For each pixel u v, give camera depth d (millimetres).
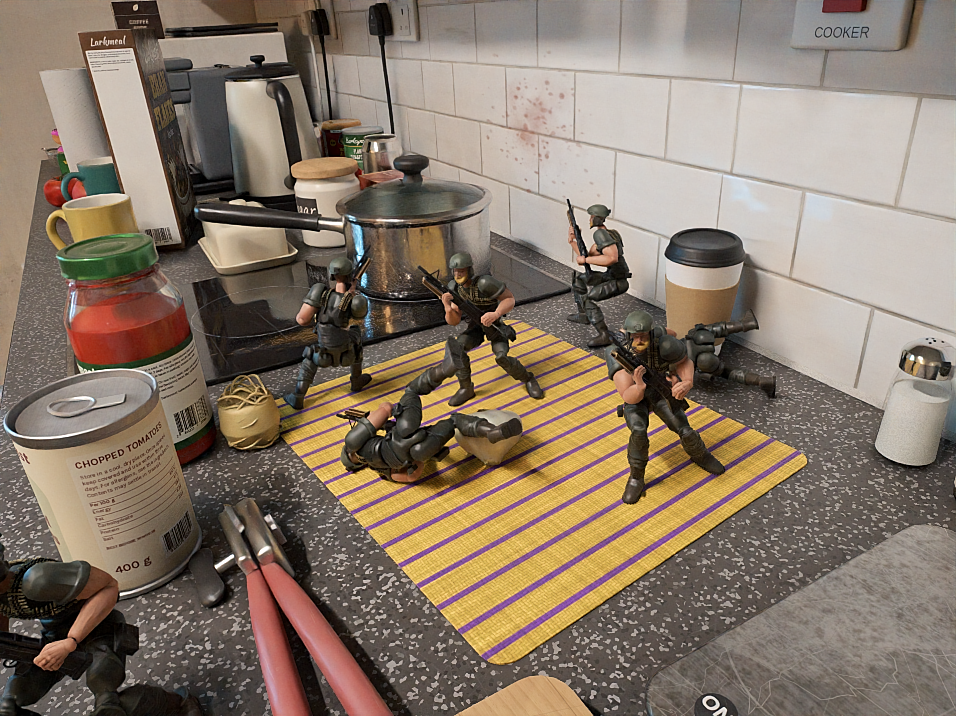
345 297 534
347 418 508
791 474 462
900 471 461
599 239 636
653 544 409
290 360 646
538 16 788
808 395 555
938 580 352
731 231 620
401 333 692
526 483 467
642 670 333
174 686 338
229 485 484
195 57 1425
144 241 463
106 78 892
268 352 662
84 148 1300
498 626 360
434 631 361
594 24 709
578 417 539
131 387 394
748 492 448
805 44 503
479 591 382
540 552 407
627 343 435
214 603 381
